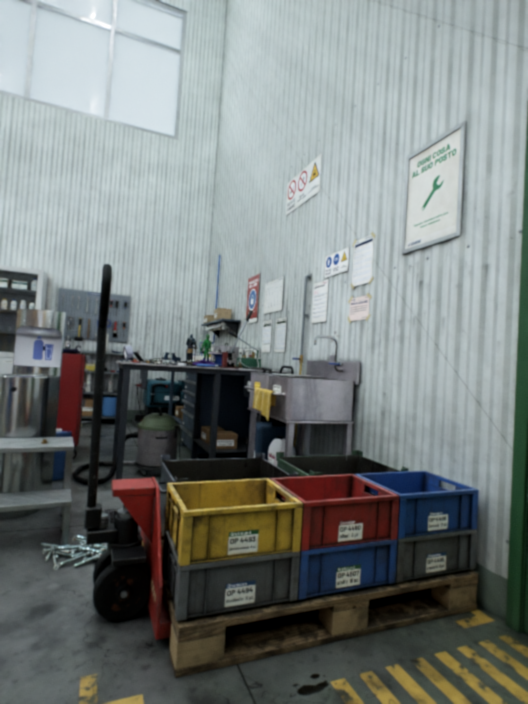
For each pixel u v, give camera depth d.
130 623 1.441
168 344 6.139
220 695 1.155
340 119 3.014
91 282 5.745
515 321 1.646
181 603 1.229
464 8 1.999
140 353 5.986
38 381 2.351
